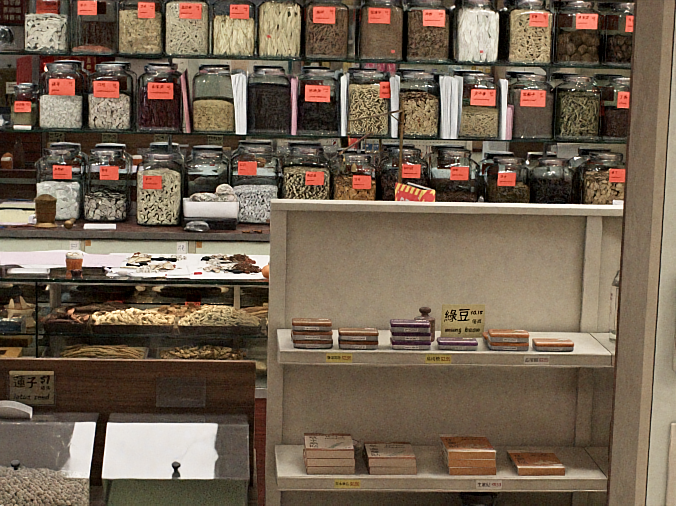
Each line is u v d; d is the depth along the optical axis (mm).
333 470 3706
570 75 7432
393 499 4013
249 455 3972
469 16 7218
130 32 7118
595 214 3905
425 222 3902
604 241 3940
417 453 3903
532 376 3984
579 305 3962
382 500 4011
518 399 3992
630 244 1922
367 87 7265
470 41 7239
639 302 1875
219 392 3941
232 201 7160
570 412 4006
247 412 3954
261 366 5977
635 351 1890
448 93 7215
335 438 3800
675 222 1832
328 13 7151
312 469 3701
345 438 3802
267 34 7156
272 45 7176
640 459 1875
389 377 3960
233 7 7128
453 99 7227
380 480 3699
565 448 3981
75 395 3918
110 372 3914
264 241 7044
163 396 3933
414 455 3743
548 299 3955
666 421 1871
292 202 3852
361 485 3698
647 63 1855
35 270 5584
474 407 3988
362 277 3914
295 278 3903
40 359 3898
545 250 3934
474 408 3988
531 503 4039
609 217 3931
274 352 3912
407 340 3695
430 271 3923
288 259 3894
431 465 3803
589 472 3778
